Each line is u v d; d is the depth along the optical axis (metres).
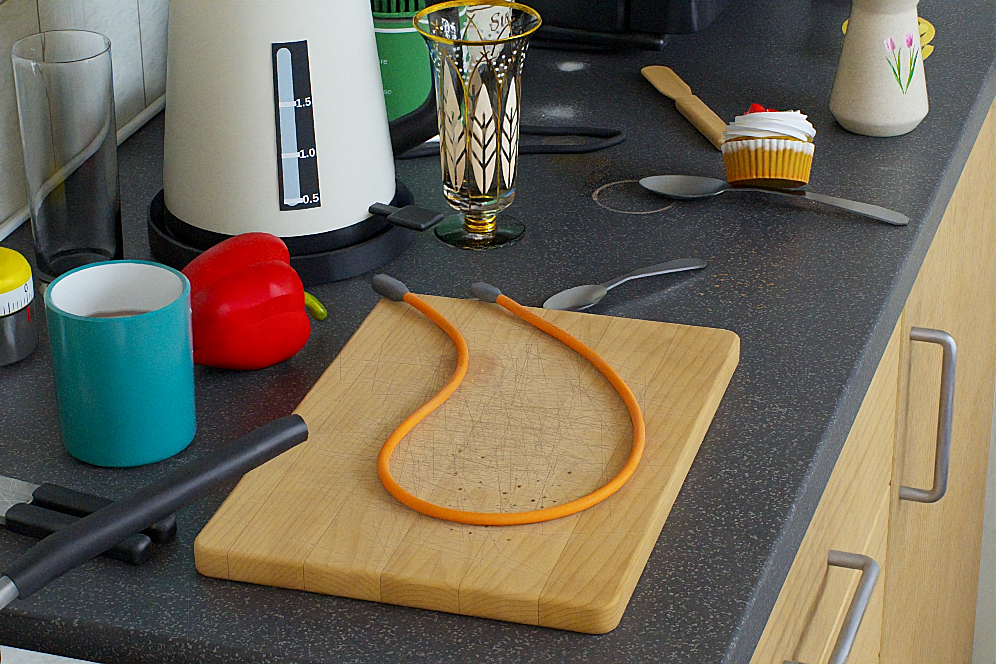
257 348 1.540
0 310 1.554
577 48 2.069
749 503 1.414
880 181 1.823
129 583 1.345
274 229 1.663
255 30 1.618
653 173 1.841
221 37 1.626
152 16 1.946
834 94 1.907
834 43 2.085
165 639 1.298
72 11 1.819
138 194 1.816
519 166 1.855
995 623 2.536
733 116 1.940
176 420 1.456
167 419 1.450
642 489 1.392
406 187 1.763
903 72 1.878
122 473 1.451
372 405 1.484
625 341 1.556
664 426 1.457
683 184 1.810
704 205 1.788
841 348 1.585
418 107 1.767
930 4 2.170
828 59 2.051
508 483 1.400
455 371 1.508
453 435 1.450
